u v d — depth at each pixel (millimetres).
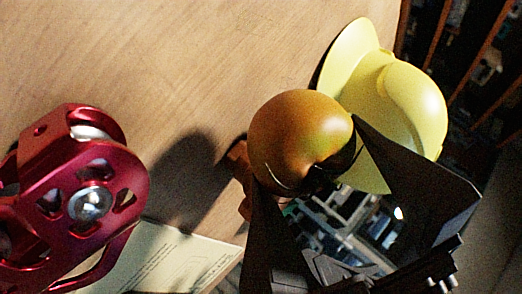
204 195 212
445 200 68
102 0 69
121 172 80
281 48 167
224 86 150
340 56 221
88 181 71
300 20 161
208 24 112
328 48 217
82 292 147
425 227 88
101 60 84
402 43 1771
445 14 1109
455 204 65
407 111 201
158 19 92
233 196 257
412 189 81
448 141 2718
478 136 1657
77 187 68
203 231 256
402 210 116
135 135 121
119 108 105
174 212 193
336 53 217
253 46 146
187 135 152
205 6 104
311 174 119
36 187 55
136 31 88
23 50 56
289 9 146
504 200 1589
